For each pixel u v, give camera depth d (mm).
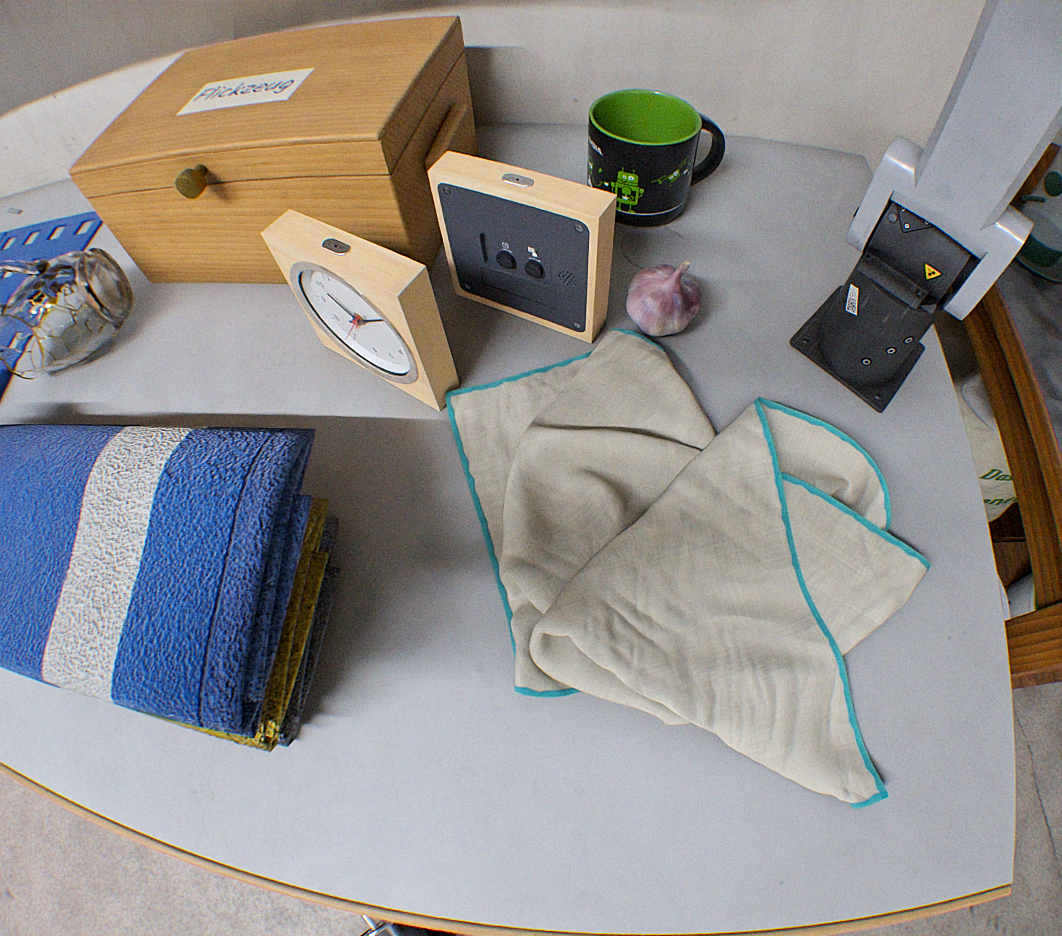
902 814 258
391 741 292
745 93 494
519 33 460
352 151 321
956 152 213
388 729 295
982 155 202
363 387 400
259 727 236
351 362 411
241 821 266
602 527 343
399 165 348
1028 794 896
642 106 437
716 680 288
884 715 287
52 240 516
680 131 438
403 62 354
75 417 399
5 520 245
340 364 410
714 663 295
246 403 398
